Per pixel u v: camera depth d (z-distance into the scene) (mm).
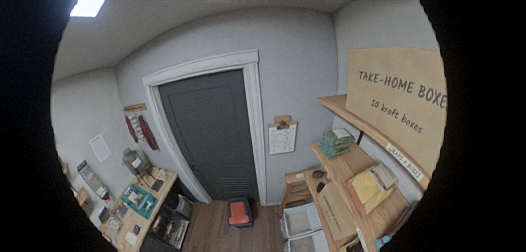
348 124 600
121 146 713
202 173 1169
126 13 205
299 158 925
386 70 134
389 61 116
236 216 839
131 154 701
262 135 830
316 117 791
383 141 137
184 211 950
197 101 876
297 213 824
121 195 394
